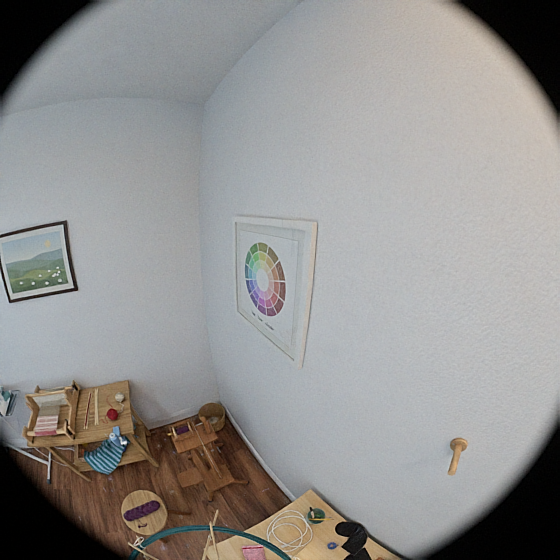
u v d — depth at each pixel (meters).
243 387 1.080
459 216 0.211
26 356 0.600
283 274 0.572
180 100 0.933
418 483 0.235
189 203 1.212
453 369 0.230
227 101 0.754
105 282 0.980
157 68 0.565
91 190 0.800
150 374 1.285
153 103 0.846
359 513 0.378
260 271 0.674
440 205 0.234
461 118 0.161
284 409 0.718
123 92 0.663
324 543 0.301
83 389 0.902
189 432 0.878
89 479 0.568
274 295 0.625
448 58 0.125
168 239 1.189
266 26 0.405
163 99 0.872
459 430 0.196
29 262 0.602
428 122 0.208
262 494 0.916
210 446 1.190
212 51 0.534
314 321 0.513
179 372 1.447
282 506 0.817
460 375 0.217
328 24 0.259
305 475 0.668
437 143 0.209
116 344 1.084
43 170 0.551
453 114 0.169
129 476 0.794
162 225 1.141
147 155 0.952
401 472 0.284
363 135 0.313
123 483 0.709
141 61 0.474
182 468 1.036
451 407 0.221
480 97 0.120
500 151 0.130
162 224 1.140
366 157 0.322
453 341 0.234
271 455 0.968
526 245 0.127
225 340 1.178
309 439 0.601
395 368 0.329
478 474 0.123
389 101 0.247
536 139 0.072
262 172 0.606
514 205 0.134
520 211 0.128
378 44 0.206
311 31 0.305
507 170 0.130
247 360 0.939
